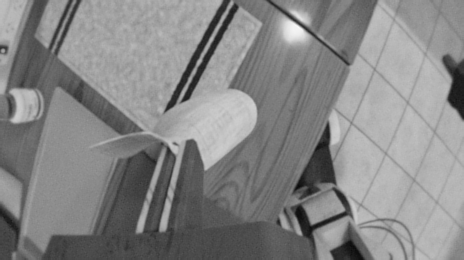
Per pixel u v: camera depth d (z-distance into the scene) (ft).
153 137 0.438
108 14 1.539
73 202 1.701
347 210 2.003
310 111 1.597
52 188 1.695
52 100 1.579
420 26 3.878
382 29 3.920
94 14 1.540
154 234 0.253
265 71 1.576
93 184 1.679
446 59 1.338
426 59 3.944
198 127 0.573
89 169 1.668
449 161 4.152
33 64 1.598
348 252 1.785
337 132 3.515
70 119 1.631
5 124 1.656
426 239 4.354
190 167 0.389
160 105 1.600
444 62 1.355
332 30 1.535
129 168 1.658
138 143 0.514
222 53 1.557
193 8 1.528
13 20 1.335
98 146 0.525
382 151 4.165
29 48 1.584
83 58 1.575
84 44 1.564
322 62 1.560
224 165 1.648
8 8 1.246
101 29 1.551
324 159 3.639
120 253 0.243
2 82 1.562
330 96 1.583
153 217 0.318
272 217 1.681
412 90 4.028
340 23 1.527
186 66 1.570
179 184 0.357
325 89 1.579
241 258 0.216
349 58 1.552
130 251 0.243
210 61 1.563
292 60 1.564
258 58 1.568
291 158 1.633
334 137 3.552
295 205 2.478
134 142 0.502
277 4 1.531
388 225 4.330
